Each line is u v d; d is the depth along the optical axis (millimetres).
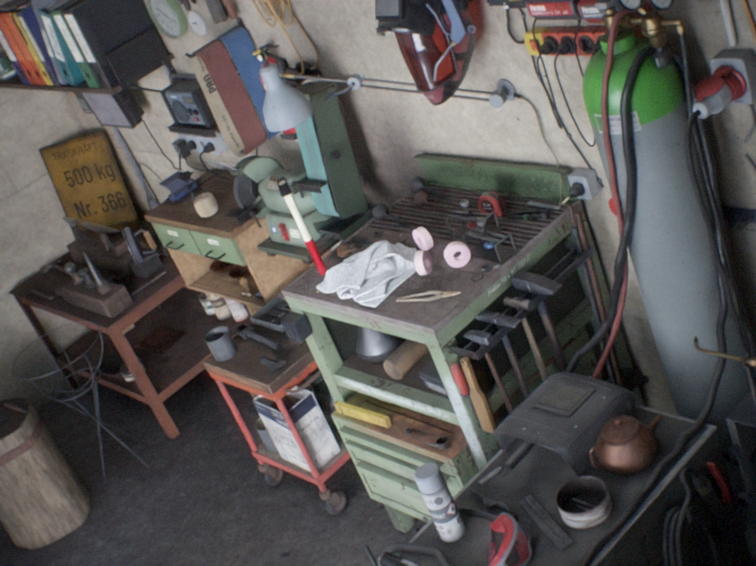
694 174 2673
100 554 4512
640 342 3601
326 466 4149
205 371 5424
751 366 2970
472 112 3517
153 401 4937
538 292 3156
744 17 2653
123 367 5170
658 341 3090
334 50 3820
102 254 5177
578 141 3270
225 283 4781
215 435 4934
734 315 2882
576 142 3278
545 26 3100
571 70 3128
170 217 4601
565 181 3362
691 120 2636
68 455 5222
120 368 5170
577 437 2855
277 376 3928
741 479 3222
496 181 3584
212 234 4381
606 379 3838
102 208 5507
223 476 4661
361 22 3636
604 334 3179
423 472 2761
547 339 3411
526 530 2774
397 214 3715
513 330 3335
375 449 3585
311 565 4027
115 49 4435
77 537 4662
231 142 4222
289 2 3810
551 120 3296
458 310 3115
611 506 2730
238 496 4512
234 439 4857
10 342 5529
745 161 2896
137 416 5297
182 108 4451
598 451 2821
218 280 4828
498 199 3432
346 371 3650
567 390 2990
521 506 2841
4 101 5334
